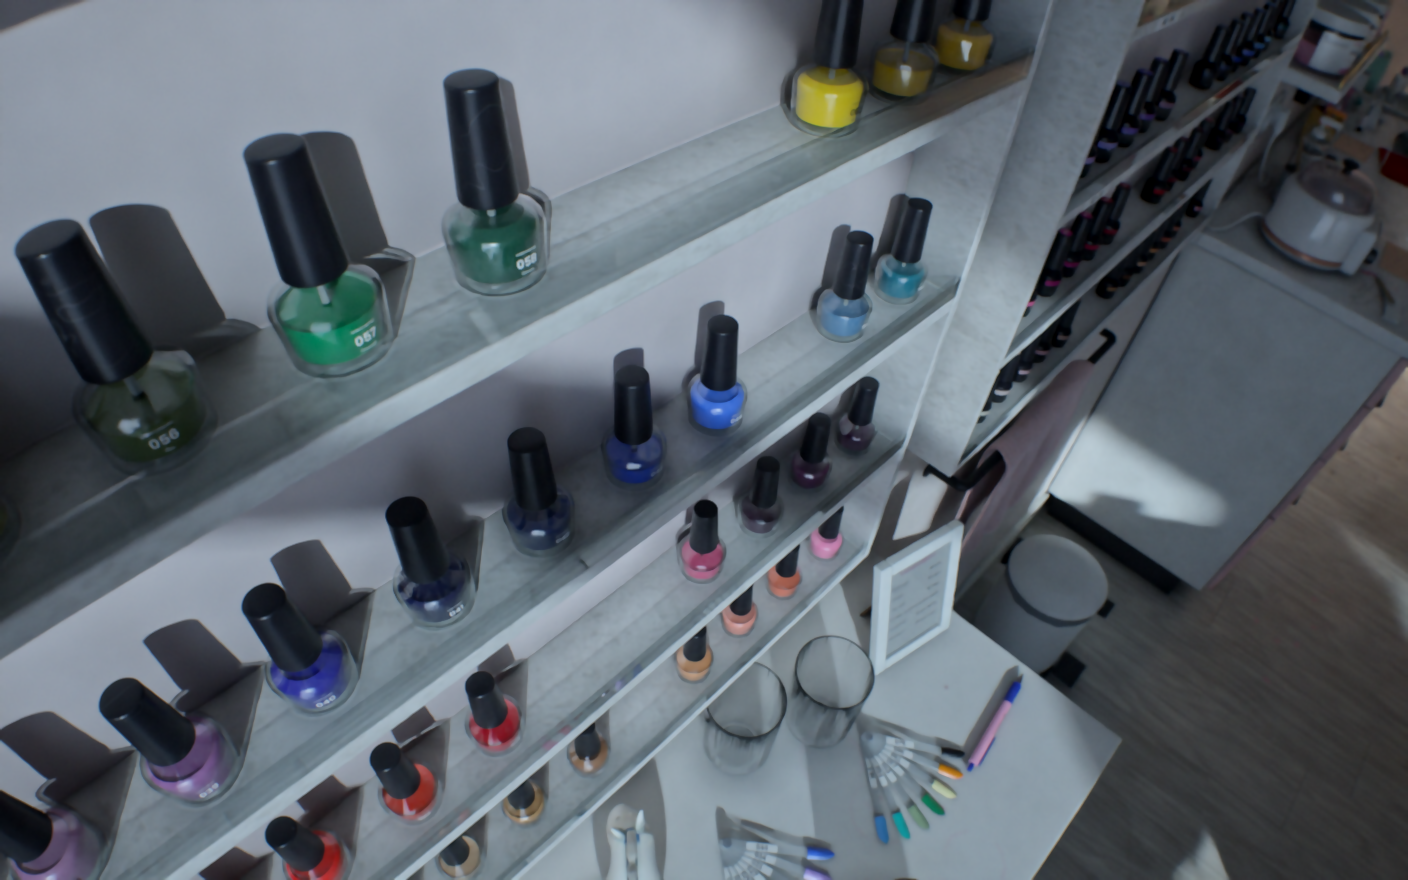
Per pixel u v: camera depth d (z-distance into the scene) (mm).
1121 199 793
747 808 757
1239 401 1585
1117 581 2001
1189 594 1983
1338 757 1686
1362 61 1176
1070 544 1712
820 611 909
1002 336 670
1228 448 1656
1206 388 1626
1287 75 1130
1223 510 1738
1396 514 2208
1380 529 2164
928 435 795
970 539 1094
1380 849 1537
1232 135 1042
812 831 745
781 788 772
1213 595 1984
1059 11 497
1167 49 730
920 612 854
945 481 959
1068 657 1809
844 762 792
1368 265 1448
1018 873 724
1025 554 1685
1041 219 588
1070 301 759
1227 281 1481
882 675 859
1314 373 1441
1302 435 1518
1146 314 1666
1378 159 1823
